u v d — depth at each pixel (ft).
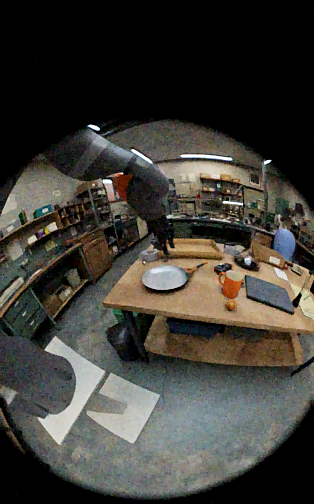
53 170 3.116
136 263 2.754
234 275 1.585
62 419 0.793
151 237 13.295
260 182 5.117
